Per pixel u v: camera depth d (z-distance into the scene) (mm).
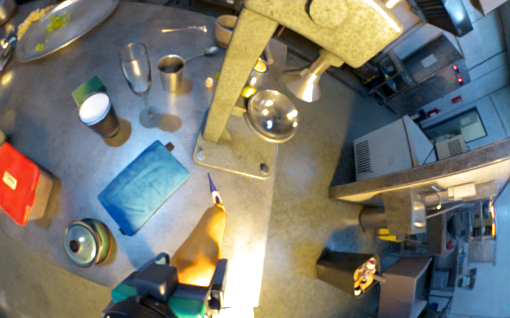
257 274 397
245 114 294
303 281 1371
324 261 1398
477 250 1728
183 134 413
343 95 2349
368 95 2743
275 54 634
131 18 412
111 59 360
